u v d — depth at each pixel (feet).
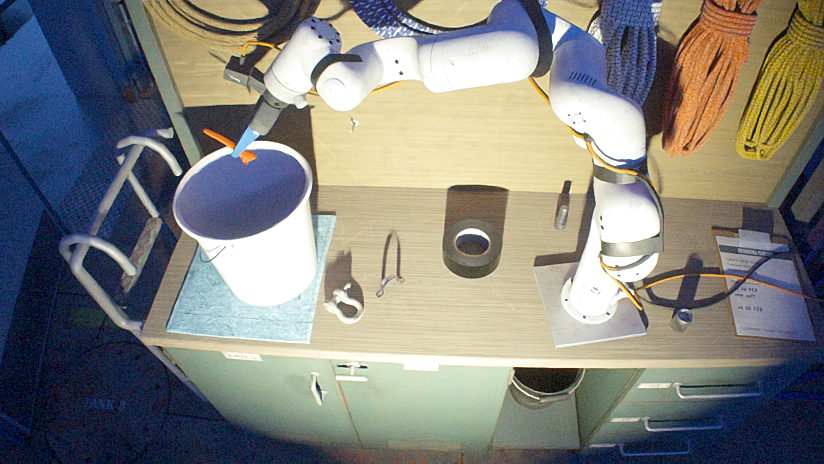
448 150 4.159
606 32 3.074
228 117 3.974
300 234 3.395
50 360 6.237
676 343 3.536
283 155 3.562
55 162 8.704
